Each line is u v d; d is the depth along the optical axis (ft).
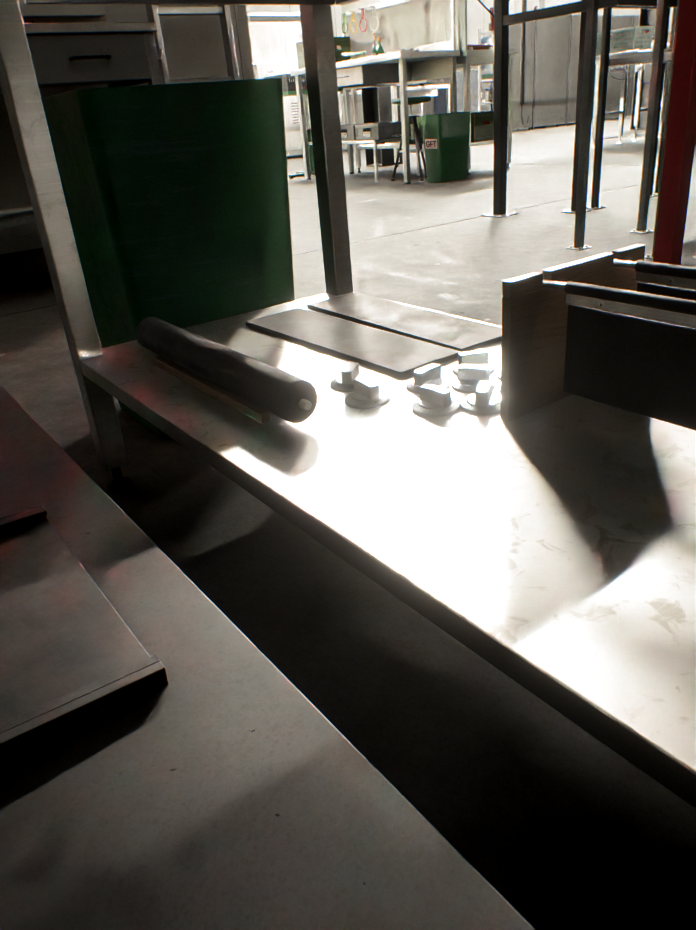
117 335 4.560
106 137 3.728
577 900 1.786
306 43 3.910
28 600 1.971
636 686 1.373
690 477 2.080
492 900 1.156
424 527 1.948
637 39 22.992
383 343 3.400
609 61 11.156
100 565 2.143
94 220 4.106
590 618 1.560
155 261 4.122
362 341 3.455
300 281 8.653
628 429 2.403
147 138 3.854
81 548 2.239
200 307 4.395
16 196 9.665
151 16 9.553
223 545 3.417
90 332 3.621
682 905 1.753
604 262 2.578
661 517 1.901
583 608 1.592
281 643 2.751
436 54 17.439
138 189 3.921
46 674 1.691
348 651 2.681
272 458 2.415
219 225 4.280
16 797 1.409
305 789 1.376
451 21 17.567
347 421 2.651
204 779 1.415
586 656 1.456
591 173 17.268
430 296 7.484
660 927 1.711
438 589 1.696
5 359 6.603
